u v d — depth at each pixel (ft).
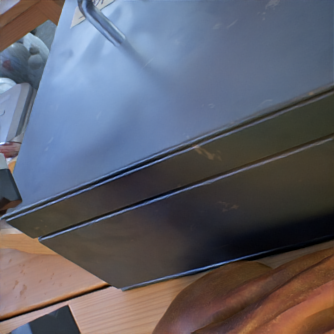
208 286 0.745
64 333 0.503
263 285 0.697
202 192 0.760
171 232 0.850
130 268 0.956
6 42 4.046
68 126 0.880
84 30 1.023
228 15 0.766
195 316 0.718
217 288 0.733
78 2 0.858
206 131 0.671
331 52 0.610
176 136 0.701
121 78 0.855
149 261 0.929
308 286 0.650
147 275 0.970
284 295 0.656
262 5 0.730
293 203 0.759
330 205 0.755
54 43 1.076
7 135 3.679
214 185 0.745
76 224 0.871
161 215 0.816
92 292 1.102
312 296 0.640
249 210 0.783
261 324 0.646
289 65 0.641
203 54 0.755
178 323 0.732
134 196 0.784
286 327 0.636
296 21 0.672
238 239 0.847
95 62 0.934
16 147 1.505
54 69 1.017
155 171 0.734
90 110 0.864
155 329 0.769
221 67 0.717
